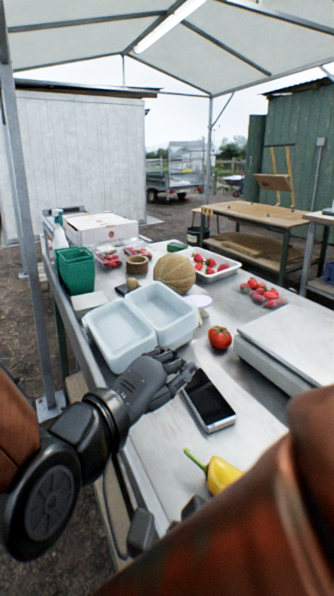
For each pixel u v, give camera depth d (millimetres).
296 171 3927
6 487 187
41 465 202
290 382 485
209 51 2684
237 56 2619
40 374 1639
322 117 3516
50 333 2022
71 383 1249
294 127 3866
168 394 320
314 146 3655
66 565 864
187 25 2305
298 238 4051
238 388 531
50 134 4088
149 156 27810
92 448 242
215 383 544
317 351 516
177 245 1297
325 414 65
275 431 447
